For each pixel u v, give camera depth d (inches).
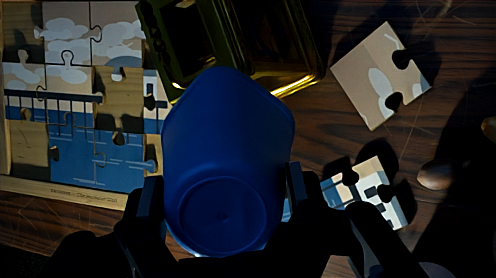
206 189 10.10
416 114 22.26
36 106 29.55
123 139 27.97
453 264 22.67
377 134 23.01
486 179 21.62
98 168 28.59
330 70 23.35
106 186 28.58
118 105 27.74
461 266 22.55
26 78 29.50
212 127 10.91
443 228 22.59
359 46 22.46
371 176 23.16
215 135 10.66
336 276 24.80
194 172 9.99
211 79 12.63
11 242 32.59
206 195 10.15
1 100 30.46
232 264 8.60
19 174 31.20
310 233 8.90
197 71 19.10
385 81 22.28
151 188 10.55
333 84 23.40
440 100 21.81
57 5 27.90
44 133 29.97
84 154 28.80
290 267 8.14
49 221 31.12
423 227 22.90
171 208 10.21
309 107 23.99
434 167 21.33
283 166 11.40
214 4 18.48
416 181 22.70
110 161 28.21
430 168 21.40
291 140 13.09
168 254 8.47
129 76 27.19
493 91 21.00
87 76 27.89
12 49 29.88
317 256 9.89
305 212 9.58
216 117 11.21
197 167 10.00
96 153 28.48
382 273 8.24
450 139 21.91
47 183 30.12
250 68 18.80
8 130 30.85
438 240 22.75
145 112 26.88
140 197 10.31
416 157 22.54
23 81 29.62
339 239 9.69
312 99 23.87
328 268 24.89
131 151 27.59
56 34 28.23
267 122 12.08
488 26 20.70
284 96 24.36
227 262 8.65
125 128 27.80
